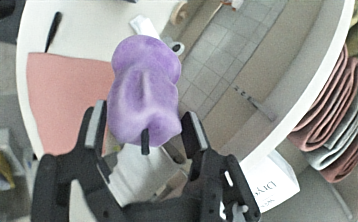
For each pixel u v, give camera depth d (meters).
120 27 0.315
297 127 0.147
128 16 0.304
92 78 0.361
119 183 0.427
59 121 0.326
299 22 0.287
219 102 0.507
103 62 0.356
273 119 0.143
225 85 0.478
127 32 0.348
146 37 0.117
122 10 0.273
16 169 0.412
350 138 0.093
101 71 0.374
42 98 0.225
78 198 0.906
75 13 0.174
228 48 0.452
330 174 0.112
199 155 0.087
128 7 0.279
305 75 0.119
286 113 0.114
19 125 0.502
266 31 0.364
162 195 0.619
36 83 0.184
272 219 0.272
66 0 0.127
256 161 0.132
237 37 0.426
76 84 0.319
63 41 0.199
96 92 0.413
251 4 0.365
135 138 0.094
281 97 0.186
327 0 0.119
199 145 0.086
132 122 0.073
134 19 0.316
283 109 0.134
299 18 0.282
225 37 0.450
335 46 0.064
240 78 0.454
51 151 0.339
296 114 0.105
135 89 0.092
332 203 0.116
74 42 0.230
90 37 0.262
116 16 0.275
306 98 0.097
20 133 0.530
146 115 0.078
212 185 0.061
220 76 0.483
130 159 0.349
